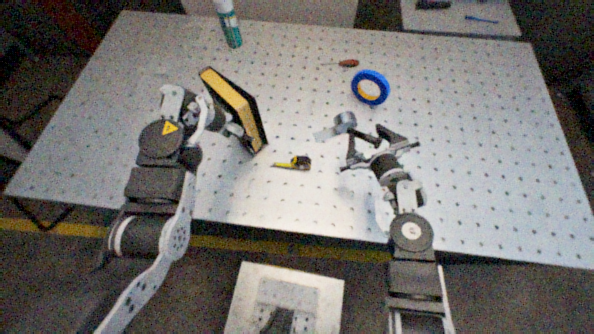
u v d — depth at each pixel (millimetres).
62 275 1243
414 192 398
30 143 1559
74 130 778
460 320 1157
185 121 381
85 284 229
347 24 1092
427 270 331
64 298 211
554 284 1218
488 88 841
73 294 215
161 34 959
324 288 795
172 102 361
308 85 850
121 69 883
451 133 768
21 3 1482
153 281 280
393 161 460
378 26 1421
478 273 1239
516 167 720
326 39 943
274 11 1065
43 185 702
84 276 248
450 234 642
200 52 917
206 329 1146
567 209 668
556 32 1363
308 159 671
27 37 1728
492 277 1232
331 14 1055
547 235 640
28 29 1661
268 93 836
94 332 207
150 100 826
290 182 703
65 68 1821
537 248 627
